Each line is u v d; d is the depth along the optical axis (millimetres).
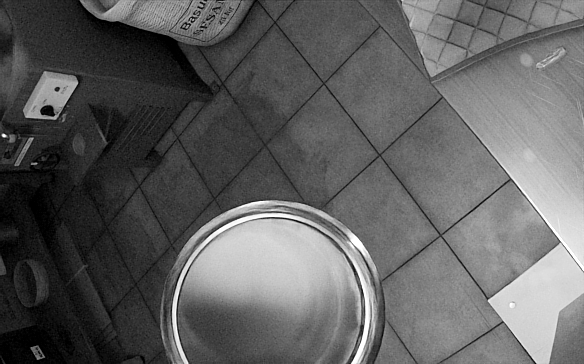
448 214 1406
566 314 1142
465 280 1382
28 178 2254
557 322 1140
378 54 1504
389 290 1500
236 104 1783
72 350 2026
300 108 1652
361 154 1540
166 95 1649
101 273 2205
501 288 1331
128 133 1691
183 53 1912
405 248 1473
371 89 1518
